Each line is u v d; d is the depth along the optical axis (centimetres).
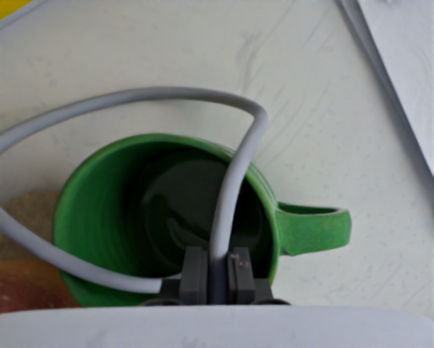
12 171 27.0
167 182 26.9
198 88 25.6
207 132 27.1
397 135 27.8
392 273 29.6
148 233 27.5
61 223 19.3
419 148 27.8
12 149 26.7
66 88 26.2
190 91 25.6
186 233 27.6
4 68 25.9
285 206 26.2
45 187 27.3
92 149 26.9
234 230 25.8
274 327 9.1
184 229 27.5
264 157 27.6
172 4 25.7
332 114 27.3
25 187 27.2
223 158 19.0
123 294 22.9
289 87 26.8
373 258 29.3
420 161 28.2
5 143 22.7
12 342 8.1
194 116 26.9
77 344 8.1
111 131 26.8
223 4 25.8
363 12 25.6
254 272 27.2
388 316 10.1
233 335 8.7
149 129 26.9
